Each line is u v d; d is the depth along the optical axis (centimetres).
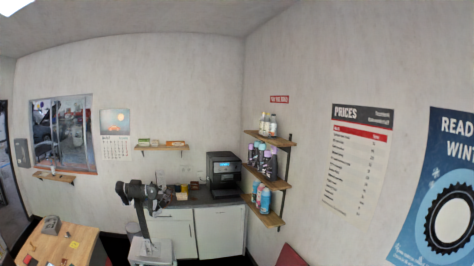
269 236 170.2
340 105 97.0
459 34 23.9
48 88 145.9
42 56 130.7
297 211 132.1
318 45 110.0
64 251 60.7
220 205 192.9
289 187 138.0
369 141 78.4
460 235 21.3
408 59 53.3
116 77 186.3
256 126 201.8
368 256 66.1
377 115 73.6
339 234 90.1
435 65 40.4
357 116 85.7
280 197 155.8
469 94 26.1
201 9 145.6
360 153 83.6
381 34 64.4
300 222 127.3
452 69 32.4
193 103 223.2
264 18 165.0
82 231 90.9
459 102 31.5
